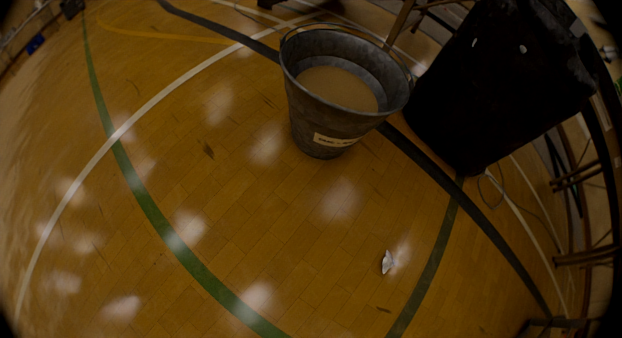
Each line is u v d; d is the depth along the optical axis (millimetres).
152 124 538
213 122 574
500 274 480
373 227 511
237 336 342
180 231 428
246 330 353
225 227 455
